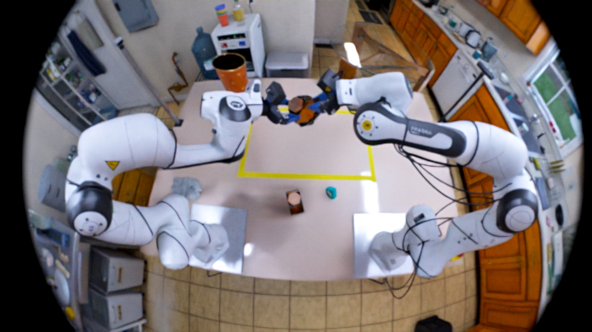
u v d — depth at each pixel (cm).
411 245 52.5
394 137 36.4
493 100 121.5
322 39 264.4
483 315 100.5
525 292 64.4
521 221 21.2
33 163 45.2
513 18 79.1
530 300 55.6
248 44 117.9
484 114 134.8
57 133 70.2
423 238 49.1
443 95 197.4
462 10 170.6
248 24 110.8
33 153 44.9
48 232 48.3
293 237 85.7
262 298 130.7
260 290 133.4
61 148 76.0
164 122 200.7
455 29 167.1
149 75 169.5
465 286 129.3
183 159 38.8
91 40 96.1
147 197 143.3
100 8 73.7
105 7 76.2
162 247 44.6
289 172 99.3
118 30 105.4
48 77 86.3
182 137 107.1
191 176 96.5
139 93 192.8
